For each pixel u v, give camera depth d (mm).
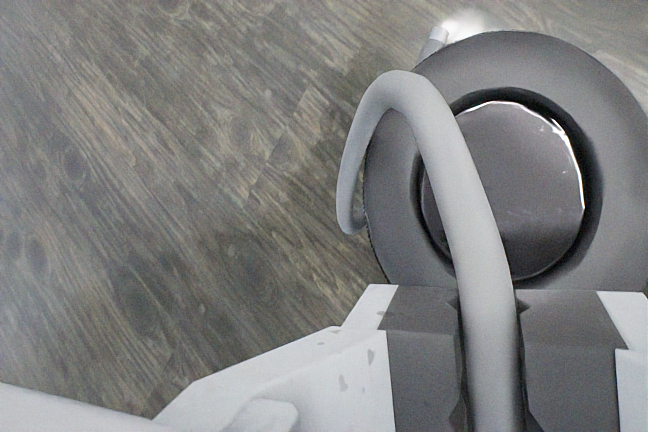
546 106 112
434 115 64
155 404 296
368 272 240
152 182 311
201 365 282
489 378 51
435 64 125
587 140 105
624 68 196
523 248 112
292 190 263
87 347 327
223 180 285
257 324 267
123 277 316
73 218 343
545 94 109
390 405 50
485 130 118
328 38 260
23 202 371
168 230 302
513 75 113
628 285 102
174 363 292
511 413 51
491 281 51
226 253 280
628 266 101
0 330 372
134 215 316
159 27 318
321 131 258
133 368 306
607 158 103
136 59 326
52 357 342
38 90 372
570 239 108
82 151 344
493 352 51
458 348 51
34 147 369
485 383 52
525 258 112
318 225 254
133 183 319
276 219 266
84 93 348
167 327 296
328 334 51
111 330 318
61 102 359
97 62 344
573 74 108
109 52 339
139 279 310
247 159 278
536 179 112
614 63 198
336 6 259
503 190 115
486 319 51
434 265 118
